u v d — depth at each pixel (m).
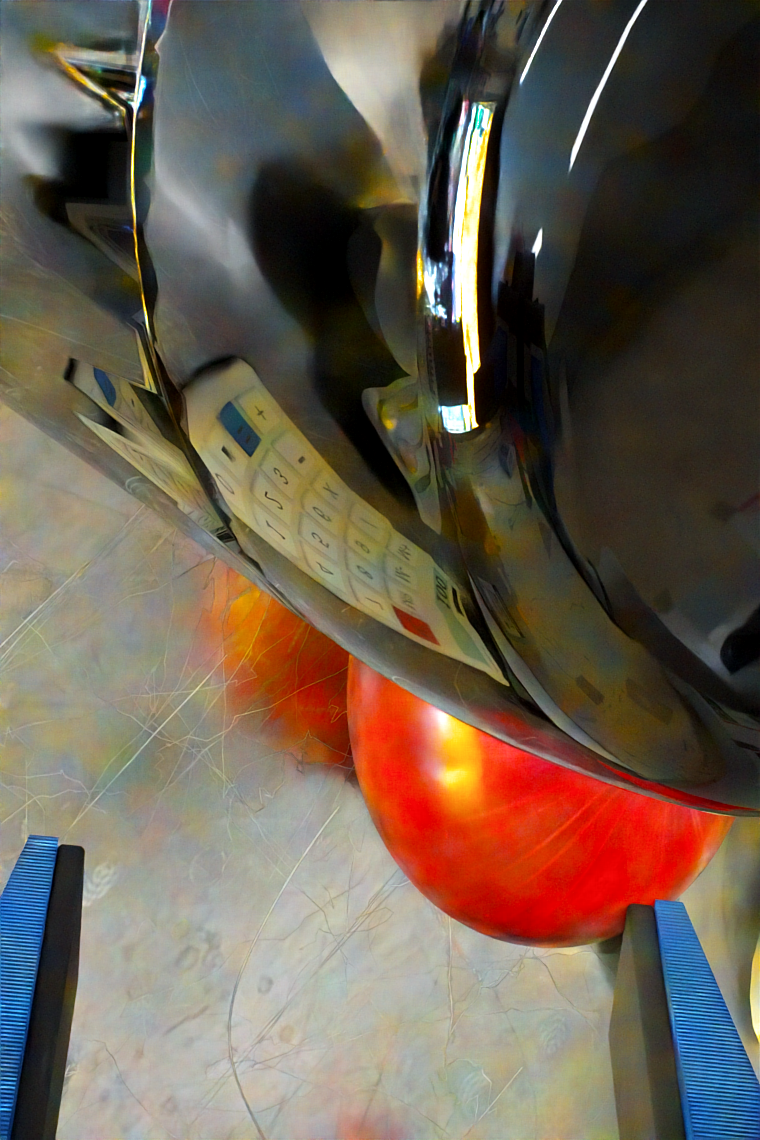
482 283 0.217
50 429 0.336
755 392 0.226
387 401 0.227
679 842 0.465
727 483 0.227
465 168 0.216
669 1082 0.176
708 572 0.229
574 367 0.219
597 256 0.217
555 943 0.476
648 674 0.230
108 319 0.275
